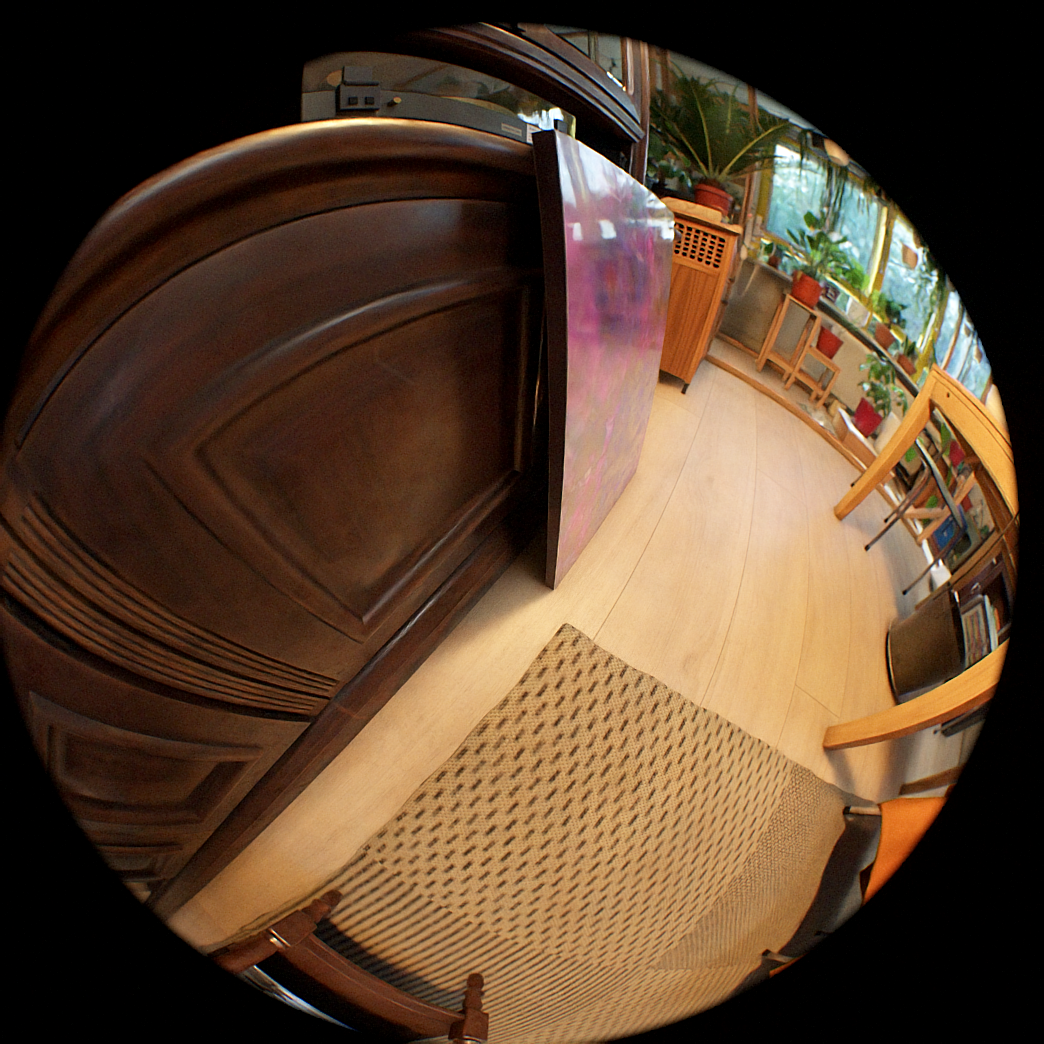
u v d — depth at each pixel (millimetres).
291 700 251
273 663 209
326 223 71
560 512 367
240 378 87
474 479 328
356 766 354
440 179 92
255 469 131
